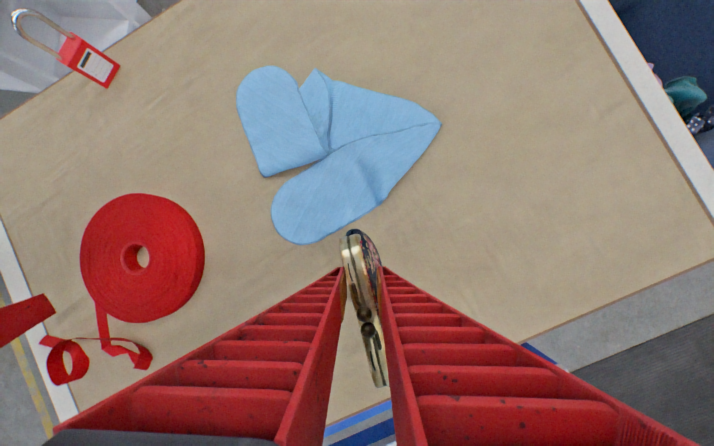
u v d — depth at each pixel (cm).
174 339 32.0
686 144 25.9
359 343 29.3
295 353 6.3
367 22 29.8
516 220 27.5
